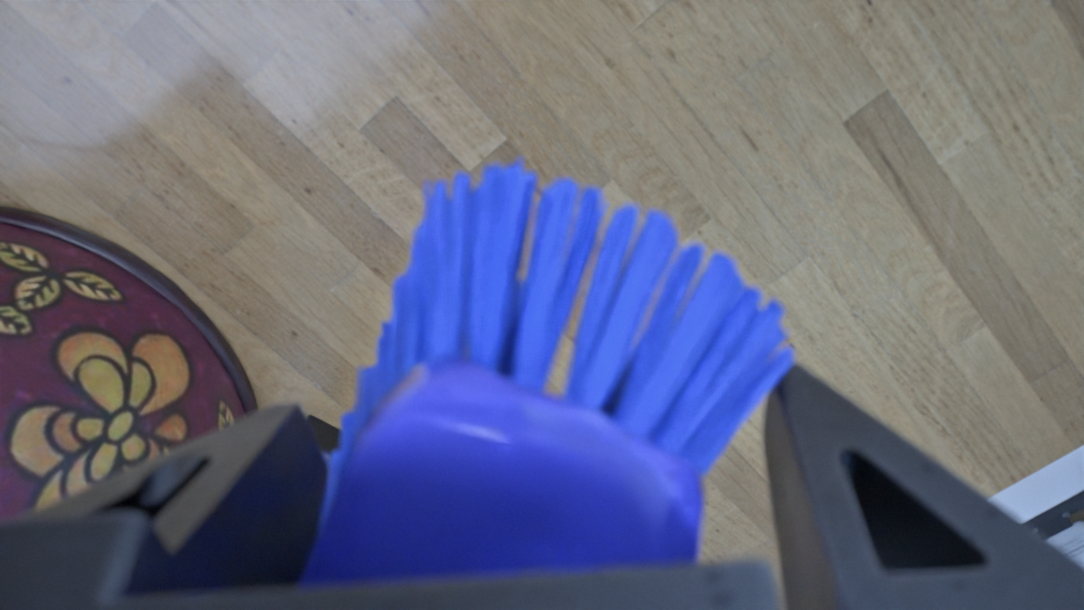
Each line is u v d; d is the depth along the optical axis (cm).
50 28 33.3
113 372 33.7
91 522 8.2
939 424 42.8
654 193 36.8
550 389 41.5
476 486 9.7
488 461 9.4
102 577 7.7
